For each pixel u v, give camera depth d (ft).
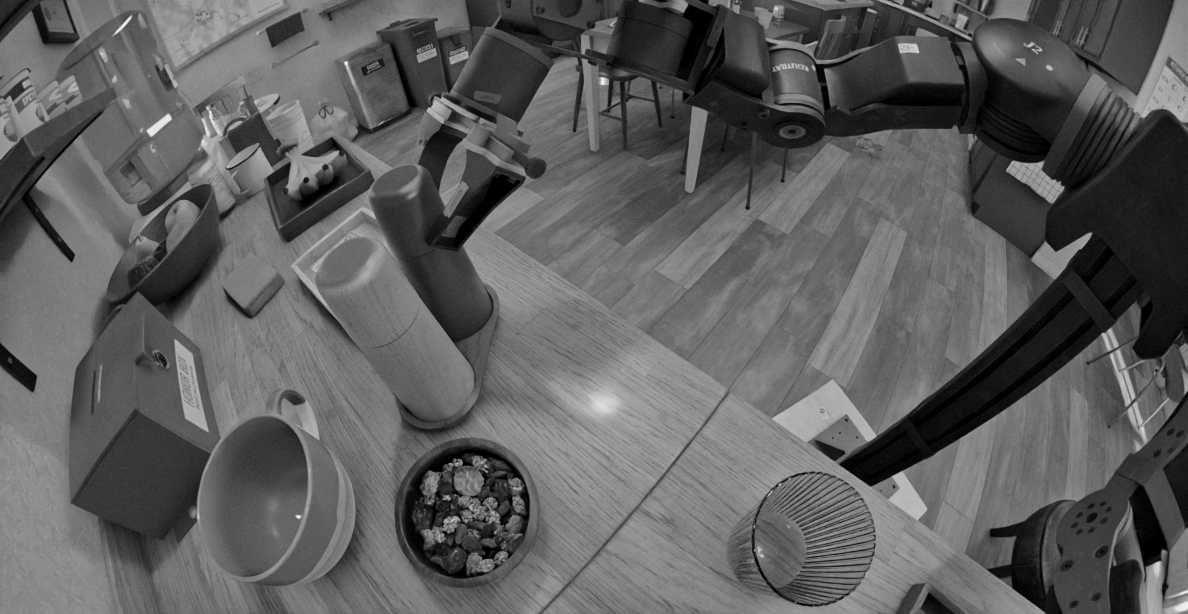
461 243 0.920
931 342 4.612
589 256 5.569
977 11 8.152
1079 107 0.404
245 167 1.764
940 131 8.949
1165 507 0.235
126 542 0.635
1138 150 0.292
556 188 6.553
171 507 0.773
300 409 0.966
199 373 1.106
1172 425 0.282
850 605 0.747
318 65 7.105
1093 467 3.147
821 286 5.204
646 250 5.617
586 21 0.745
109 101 0.779
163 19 3.201
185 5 3.442
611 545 0.879
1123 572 0.221
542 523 0.911
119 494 0.578
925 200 6.598
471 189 0.780
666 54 0.791
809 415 2.510
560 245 5.716
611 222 5.986
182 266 1.281
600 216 6.075
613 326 1.243
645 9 0.720
